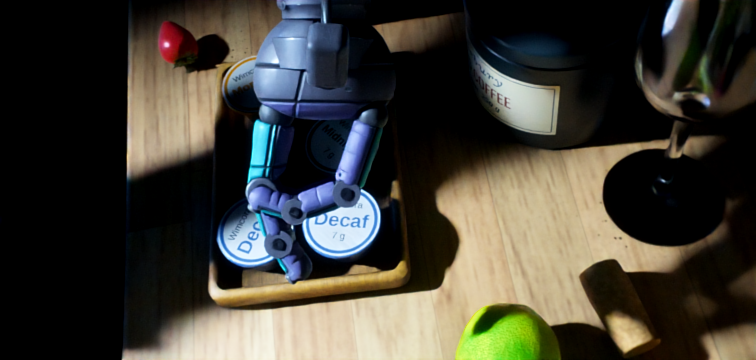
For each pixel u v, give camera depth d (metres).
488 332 0.387
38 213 1.595
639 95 0.490
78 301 1.493
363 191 0.449
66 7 1.847
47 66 1.771
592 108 0.448
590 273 0.421
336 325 0.447
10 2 1.876
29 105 1.727
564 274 0.443
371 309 0.449
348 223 0.441
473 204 0.471
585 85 0.427
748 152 0.463
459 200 0.473
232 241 0.445
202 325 0.458
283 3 0.330
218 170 0.487
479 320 0.396
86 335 1.458
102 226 1.561
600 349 0.422
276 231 0.350
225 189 0.489
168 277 0.476
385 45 0.340
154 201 0.502
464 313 0.440
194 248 0.482
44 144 1.673
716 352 0.414
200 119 0.527
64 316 1.482
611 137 0.479
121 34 1.787
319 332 0.447
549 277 0.444
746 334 0.416
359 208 0.444
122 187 1.597
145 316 0.466
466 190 0.476
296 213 0.342
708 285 0.430
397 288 0.453
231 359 0.447
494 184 0.475
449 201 0.474
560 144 0.474
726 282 0.430
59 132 1.682
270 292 0.446
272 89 0.334
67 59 1.773
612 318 0.410
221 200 0.479
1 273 1.543
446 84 0.513
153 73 0.550
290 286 0.445
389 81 0.337
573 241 0.451
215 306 0.463
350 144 0.338
